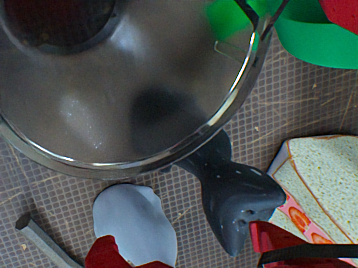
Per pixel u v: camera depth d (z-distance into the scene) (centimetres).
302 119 30.3
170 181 30.7
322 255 11.9
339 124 31.1
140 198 28.5
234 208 18.9
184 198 31.7
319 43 19.1
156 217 28.1
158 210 29.0
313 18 18.8
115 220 27.2
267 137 30.5
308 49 19.9
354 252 11.6
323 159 28.8
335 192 27.5
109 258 15.0
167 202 31.5
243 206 18.7
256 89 28.5
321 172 28.2
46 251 29.8
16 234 30.4
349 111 30.8
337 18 14.3
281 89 28.9
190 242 33.8
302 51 20.4
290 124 30.3
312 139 29.6
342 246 12.0
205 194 20.2
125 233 26.6
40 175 28.5
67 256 31.0
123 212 27.3
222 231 19.3
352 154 29.1
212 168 20.7
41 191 29.1
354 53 18.1
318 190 27.5
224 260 35.4
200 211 32.5
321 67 28.7
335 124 31.1
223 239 19.2
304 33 19.4
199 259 34.8
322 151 29.1
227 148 22.8
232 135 29.9
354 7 13.1
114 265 14.3
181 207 32.0
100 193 29.6
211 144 22.5
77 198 29.9
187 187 31.2
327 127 31.1
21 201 29.2
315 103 29.9
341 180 28.0
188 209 32.2
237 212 18.9
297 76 28.6
